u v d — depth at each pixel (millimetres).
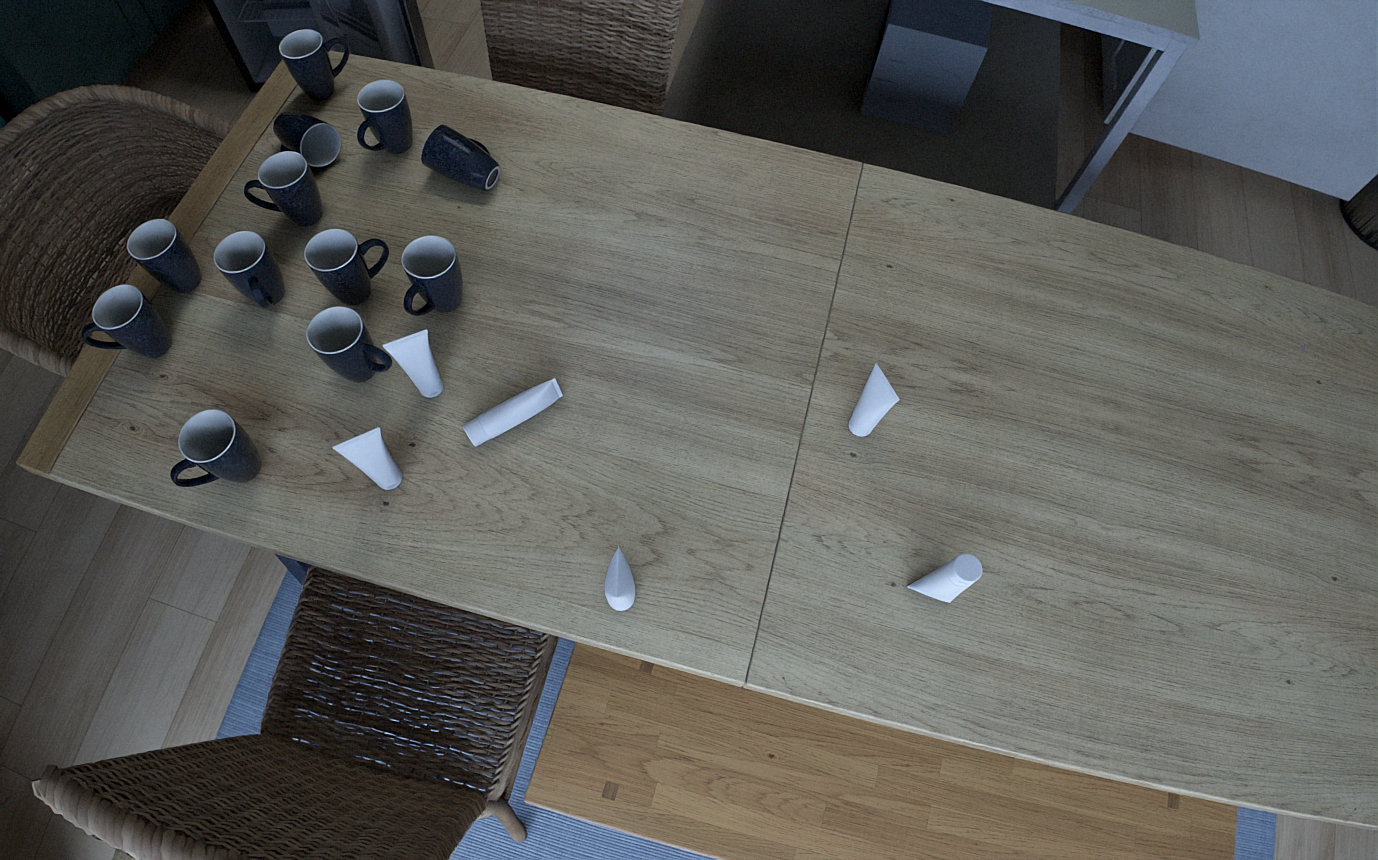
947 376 1270
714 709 1308
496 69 1751
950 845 1231
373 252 1323
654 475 1175
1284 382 1299
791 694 1052
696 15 2694
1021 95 2279
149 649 1725
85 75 2165
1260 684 1077
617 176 1416
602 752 1272
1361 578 1152
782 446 1205
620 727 1290
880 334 1298
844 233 1384
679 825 1230
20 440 1922
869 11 2404
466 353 1249
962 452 1214
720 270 1338
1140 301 1354
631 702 1307
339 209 1359
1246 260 2358
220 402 1194
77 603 1757
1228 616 1119
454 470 1165
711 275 1333
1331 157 2267
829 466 1194
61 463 1138
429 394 1206
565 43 1670
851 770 1276
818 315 1309
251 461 1101
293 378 1217
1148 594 1130
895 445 1214
